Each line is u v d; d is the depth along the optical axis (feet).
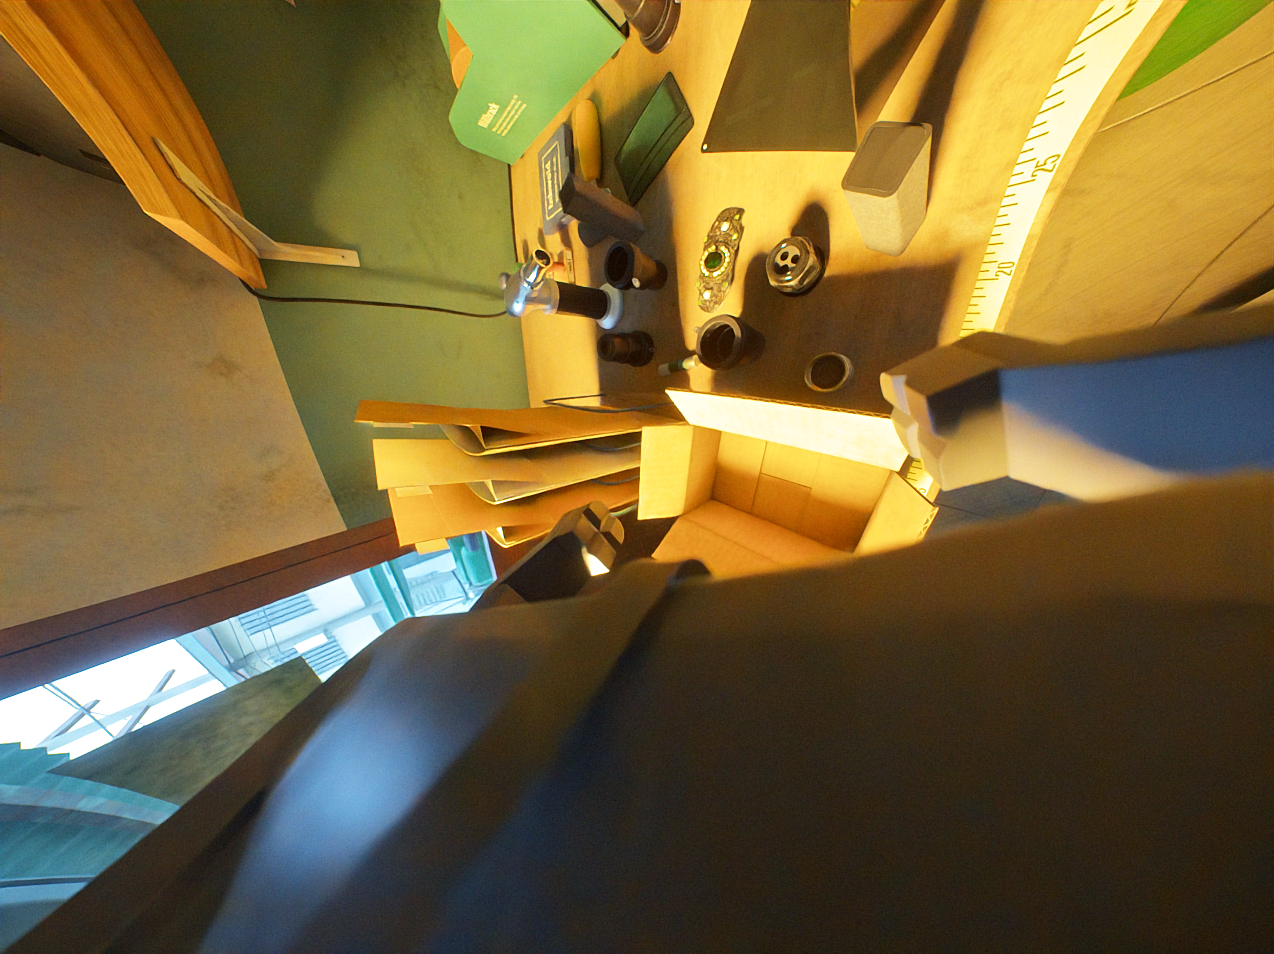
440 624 0.172
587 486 0.986
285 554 1.377
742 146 0.701
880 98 0.467
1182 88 1.218
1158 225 1.296
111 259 0.805
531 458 0.845
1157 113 1.250
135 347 0.874
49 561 0.877
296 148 0.989
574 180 0.801
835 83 0.528
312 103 0.976
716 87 0.697
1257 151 1.167
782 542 0.862
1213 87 1.189
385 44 1.048
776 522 0.957
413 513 0.665
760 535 0.897
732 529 0.927
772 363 0.836
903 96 0.473
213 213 0.698
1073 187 1.417
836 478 0.778
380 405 0.700
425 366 1.618
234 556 1.224
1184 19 1.051
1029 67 0.379
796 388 0.807
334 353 1.311
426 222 1.395
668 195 0.908
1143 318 1.377
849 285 0.647
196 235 0.601
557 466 0.819
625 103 0.905
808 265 0.608
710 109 0.729
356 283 1.285
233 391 1.089
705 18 0.654
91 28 0.534
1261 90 1.152
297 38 0.909
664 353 1.116
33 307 0.759
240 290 1.015
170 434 0.985
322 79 0.972
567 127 1.087
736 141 0.707
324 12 0.930
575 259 1.335
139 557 1.001
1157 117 1.252
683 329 1.024
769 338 0.822
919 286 0.556
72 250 0.768
